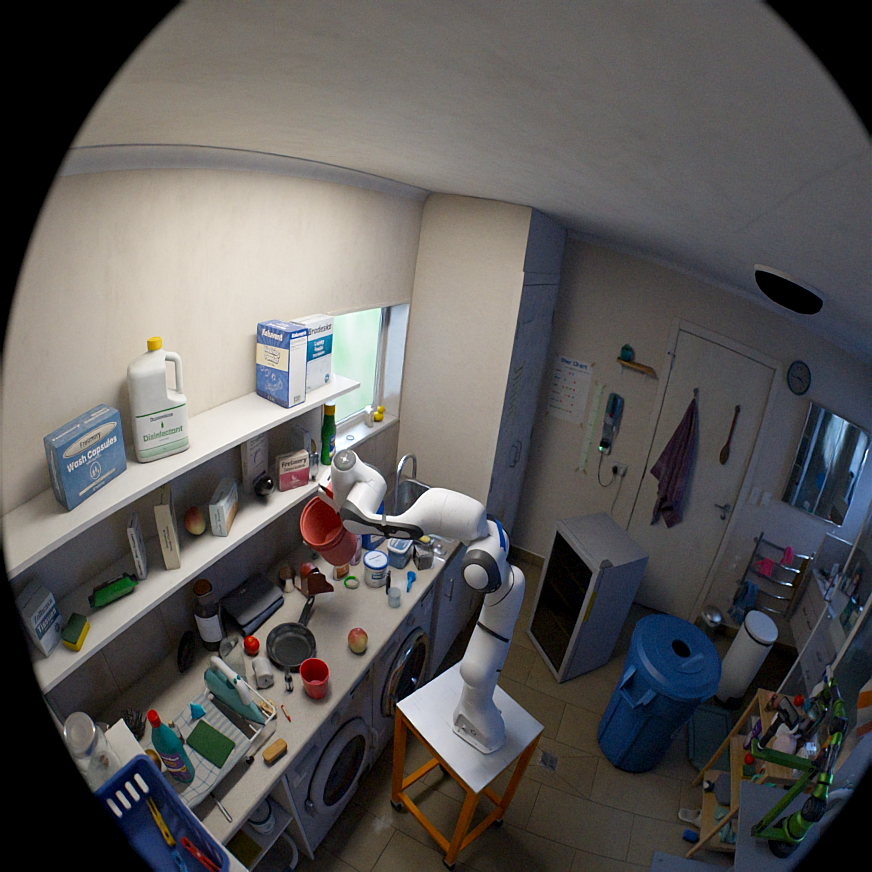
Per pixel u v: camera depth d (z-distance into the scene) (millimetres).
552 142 736
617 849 1671
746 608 2654
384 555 1920
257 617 1505
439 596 2225
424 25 330
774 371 2573
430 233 2291
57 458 636
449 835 1709
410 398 2629
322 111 687
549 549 2798
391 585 1921
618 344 3022
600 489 3375
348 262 1822
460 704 1412
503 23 307
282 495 1531
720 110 336
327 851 1486
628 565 2473
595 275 2948
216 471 1397
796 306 1159
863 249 459
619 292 2914
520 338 2416
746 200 617
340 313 1862
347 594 1810
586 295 3016
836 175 305
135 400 879
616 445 3231
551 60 372
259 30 306
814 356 2394
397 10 297
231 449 1451
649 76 334
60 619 679
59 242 593
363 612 1743
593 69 366
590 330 3077
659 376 2960
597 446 3294
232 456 1464
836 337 2239
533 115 594
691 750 2223
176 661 1237
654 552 3328
